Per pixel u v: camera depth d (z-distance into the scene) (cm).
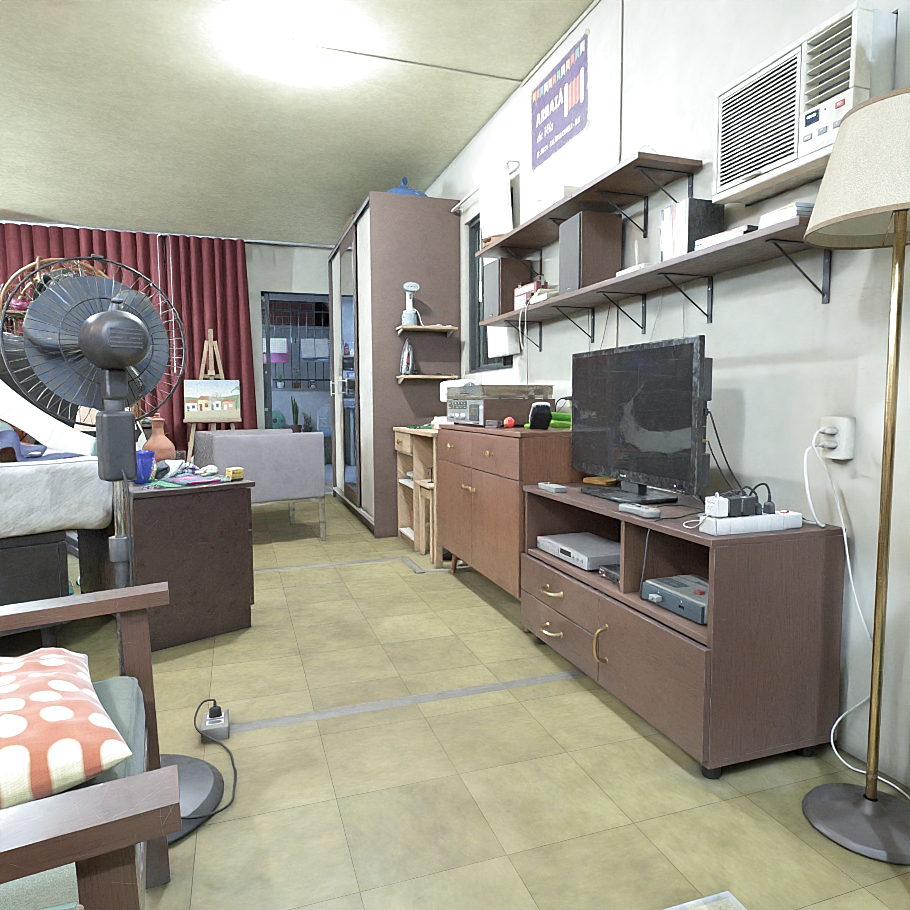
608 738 174.6
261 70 323.6
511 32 291.4
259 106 362.9
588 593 197.2
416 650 237.1
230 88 341.9
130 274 620.8
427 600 296.7
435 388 438.9
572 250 250.7
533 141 327.3
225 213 567.5
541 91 317.3
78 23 282.8
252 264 674.9
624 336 256.7
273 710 191.4
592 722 183.3
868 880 122.6
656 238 235.4
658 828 137.8
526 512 242.3
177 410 645.8
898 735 153.8
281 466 405.5
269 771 159.8
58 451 261.1
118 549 138.6
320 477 420.4
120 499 139.1
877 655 134.9
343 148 423.5
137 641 117.5
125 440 137.4
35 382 342.5
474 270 430.1
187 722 184.5
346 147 421.9
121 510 139.3
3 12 274.6
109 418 135.0
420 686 207.1
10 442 224.6
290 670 220.0
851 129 124.7
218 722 178.7
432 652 235.1
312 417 947.2
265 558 378.3
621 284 222.4
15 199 525.7
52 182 485.8
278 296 897.5
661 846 132.2
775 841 133.5
